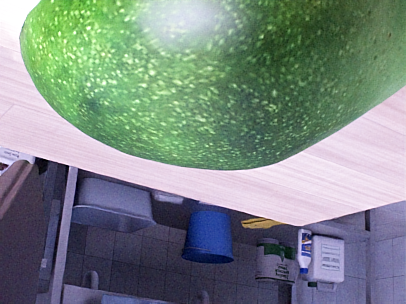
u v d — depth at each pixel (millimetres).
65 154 293
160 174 311
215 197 341
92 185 2459
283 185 314
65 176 2252
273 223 2896
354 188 312
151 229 3119
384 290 3852
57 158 299
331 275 3050
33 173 79
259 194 331
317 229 3017
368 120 235
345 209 348
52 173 2211
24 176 77
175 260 3151
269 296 3443
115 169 309
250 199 341
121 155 289
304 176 300
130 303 2135
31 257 80
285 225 2980
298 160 280
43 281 2715
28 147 288
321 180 304
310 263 3064
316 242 3075
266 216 371
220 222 2809
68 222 2183
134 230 2721
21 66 212
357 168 285
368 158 272
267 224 2921
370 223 3135
